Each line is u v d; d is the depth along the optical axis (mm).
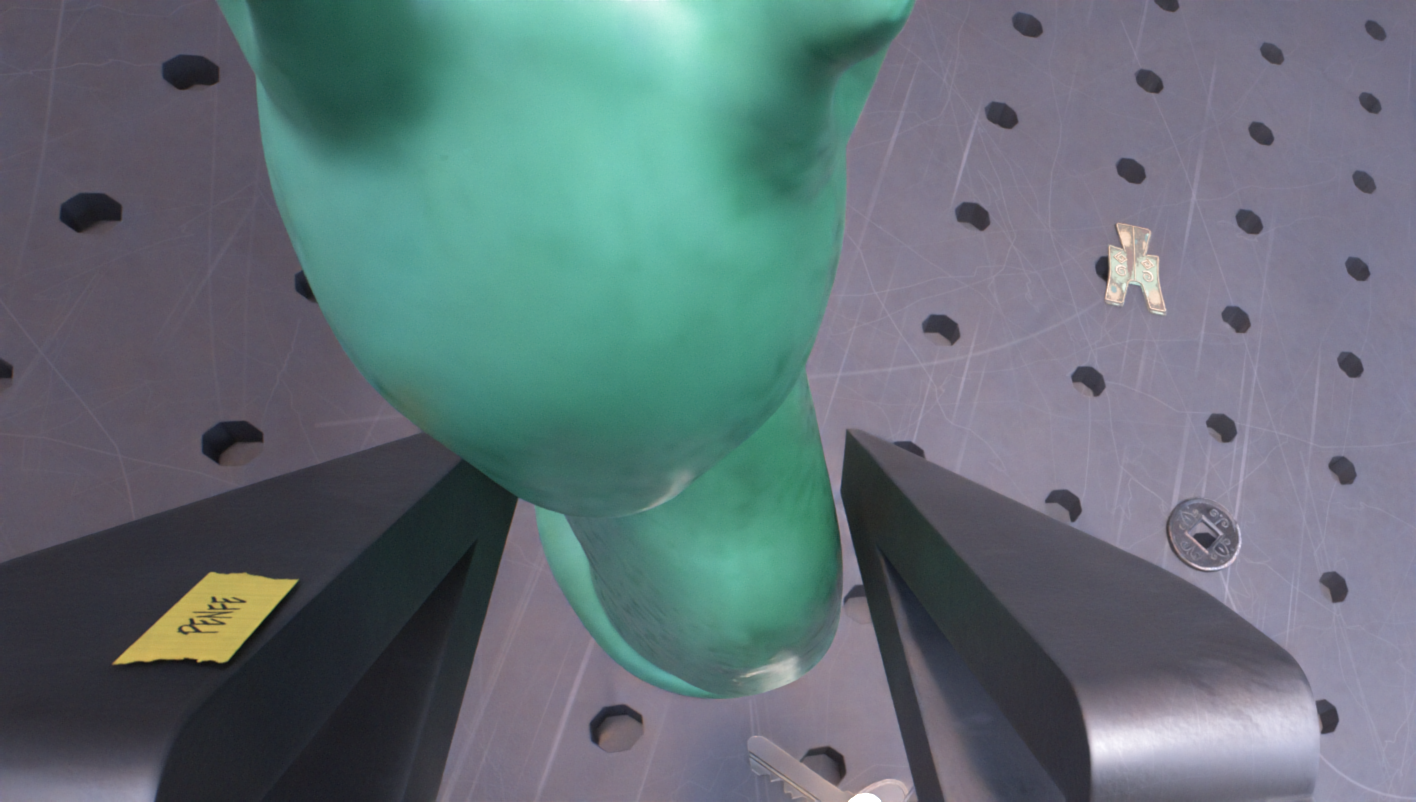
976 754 112
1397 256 471
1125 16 444
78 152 258
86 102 262
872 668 309
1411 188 491
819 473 107
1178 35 455
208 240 266
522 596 274
